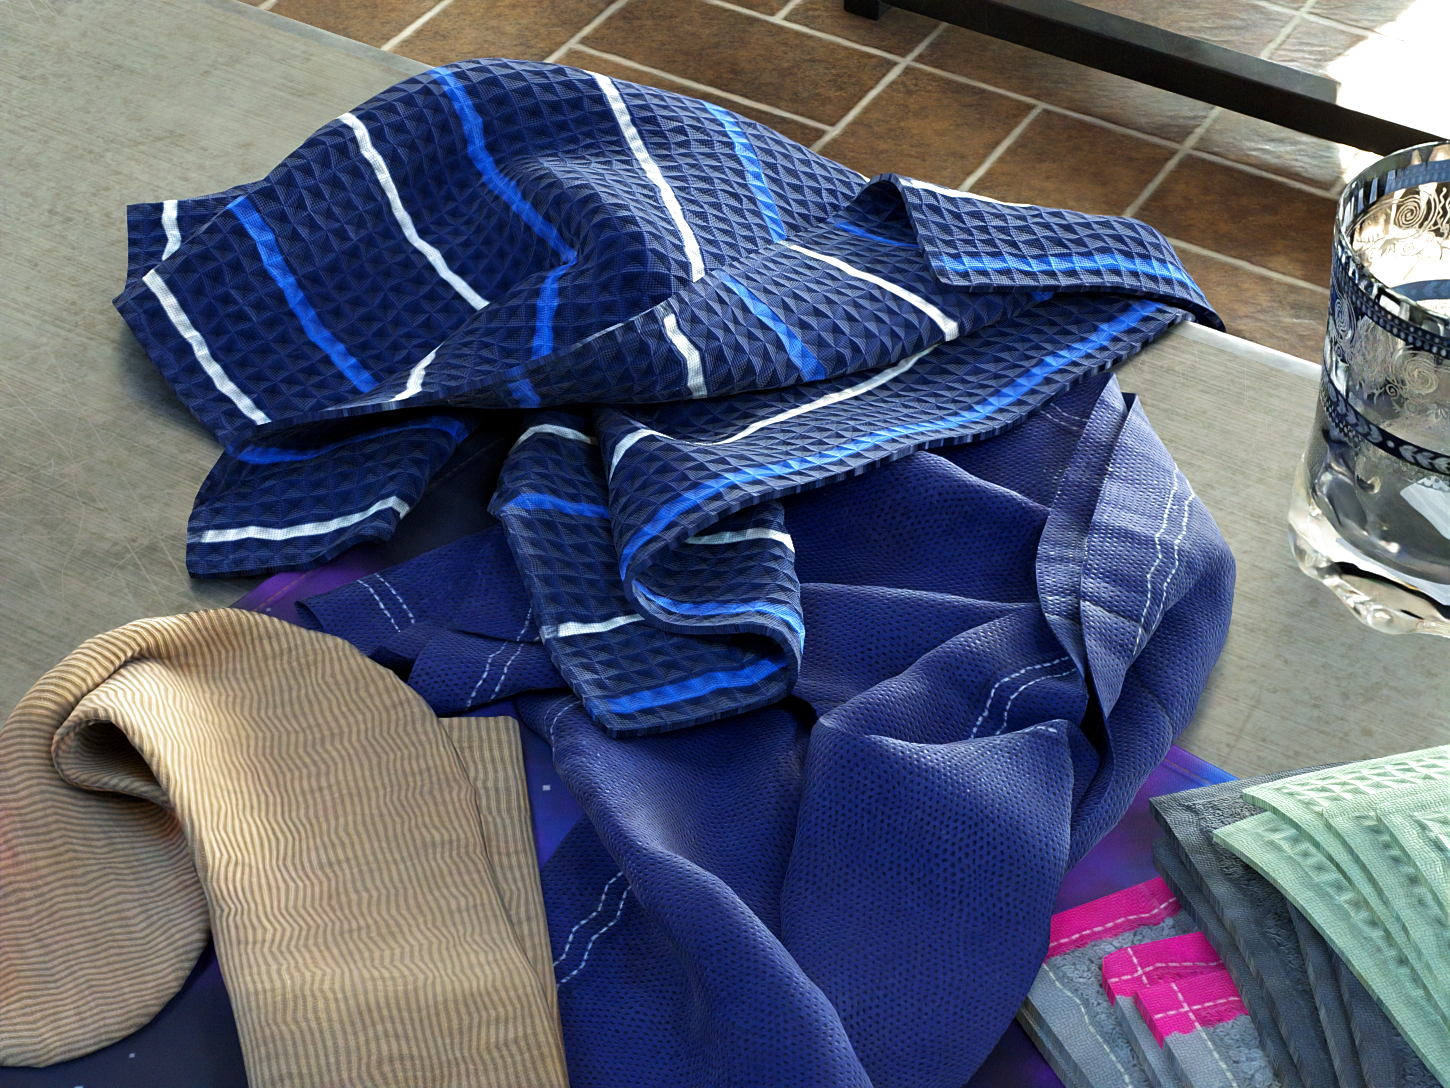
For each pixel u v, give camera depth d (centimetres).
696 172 86.6
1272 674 75.3
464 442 81.0
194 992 66.1
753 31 276.5
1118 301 86.6
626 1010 65.7
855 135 263.7
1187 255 251.1
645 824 67.1
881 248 86.0
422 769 70.6
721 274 81.2
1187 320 86.8
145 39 96.7
